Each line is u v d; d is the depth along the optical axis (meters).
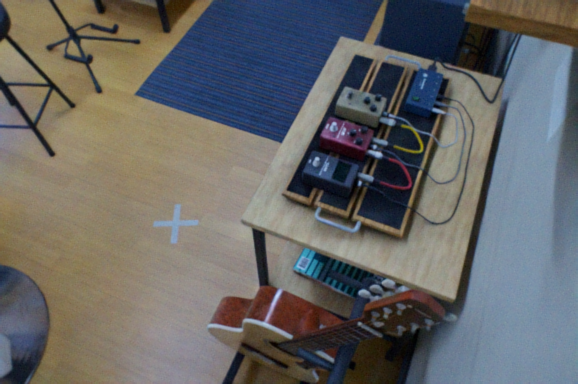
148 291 1.707
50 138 2.115
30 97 2.260
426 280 1.026
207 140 2.104
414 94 1.251
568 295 0.545
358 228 1.068
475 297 0.966
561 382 0.490
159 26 2.557
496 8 0.497
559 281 0.584
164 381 1.533
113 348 1.593
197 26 2.546
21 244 1.816
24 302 1.667
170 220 1.873
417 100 1.236
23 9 2.648
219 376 1.541
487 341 0.785
